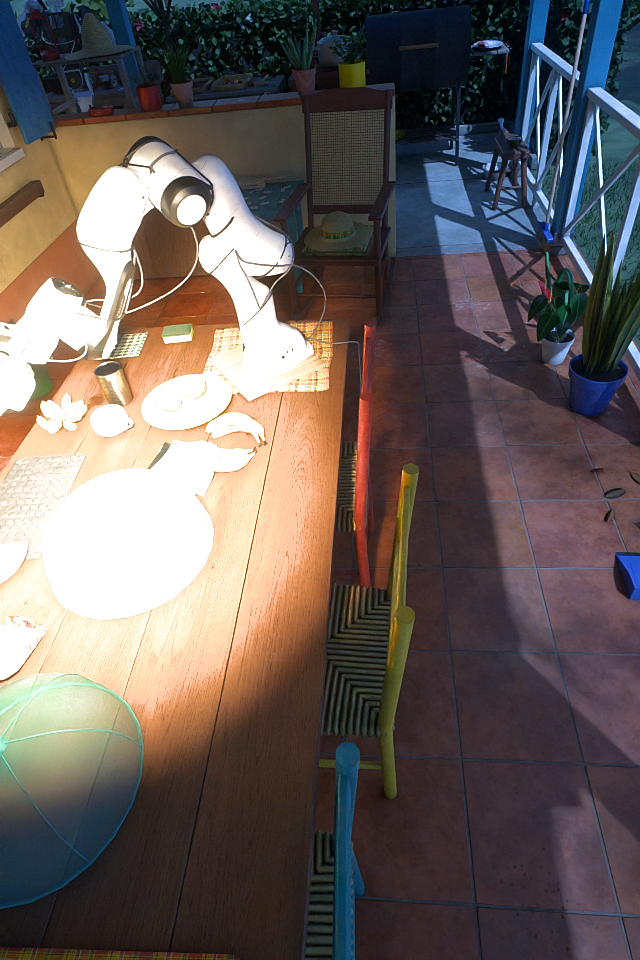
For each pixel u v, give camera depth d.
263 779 0.889
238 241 1.379
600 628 1.824
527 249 3.869
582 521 2.143
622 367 2.490
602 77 3.078
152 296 3.879
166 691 1.009
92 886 0.807
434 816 1.487
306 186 3.231
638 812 1.451
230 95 5.021
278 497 1.332
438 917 1.336
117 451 1.511
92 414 1.546
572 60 4.496
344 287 3.712
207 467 1.392
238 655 1.047
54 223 3.643
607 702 1.656
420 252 3.991
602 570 1.980
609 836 1.420
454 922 1.327
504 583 1.978
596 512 2.168
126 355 1.852
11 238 3.220
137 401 1.670
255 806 0.863
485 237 4.073
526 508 2.214
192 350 1.852
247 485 1.370
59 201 3.703
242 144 3.538
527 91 4.454
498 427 2.574
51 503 1.383
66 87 3.839
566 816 1.459
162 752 0.933
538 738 1.602
